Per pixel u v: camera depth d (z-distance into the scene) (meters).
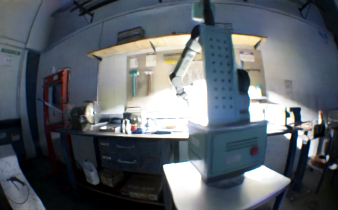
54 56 2.064
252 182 0.415
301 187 0.985
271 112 1.471
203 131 0.406
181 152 1.691
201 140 0.414
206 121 0.373
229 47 0.377
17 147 1.300
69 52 1.966
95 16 2.006
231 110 0.383
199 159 0.431
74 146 2.011
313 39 1.202
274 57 1.418
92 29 1.857
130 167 1.024
